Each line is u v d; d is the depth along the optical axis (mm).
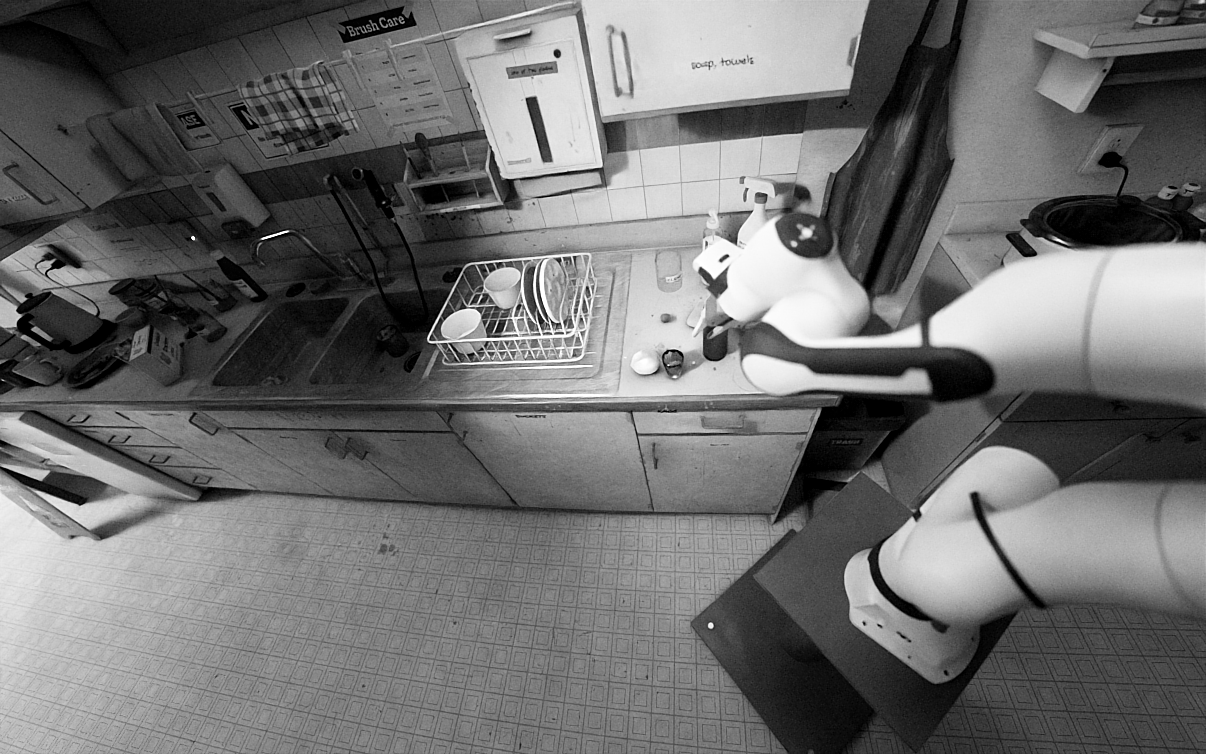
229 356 1331
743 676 1269
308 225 1394
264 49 980
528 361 1072
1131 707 1063
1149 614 1186
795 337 445
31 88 922
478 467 1400
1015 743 1064
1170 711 1042
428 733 1296
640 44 665
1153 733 1022
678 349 1042
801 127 1027
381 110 1080
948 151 1034
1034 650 1187
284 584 1703
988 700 1133
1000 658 1190
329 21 925
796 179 1140
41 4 764
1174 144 950
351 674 1442
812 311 465
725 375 967
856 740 1131
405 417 1181
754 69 677
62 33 973
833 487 1625
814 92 693
